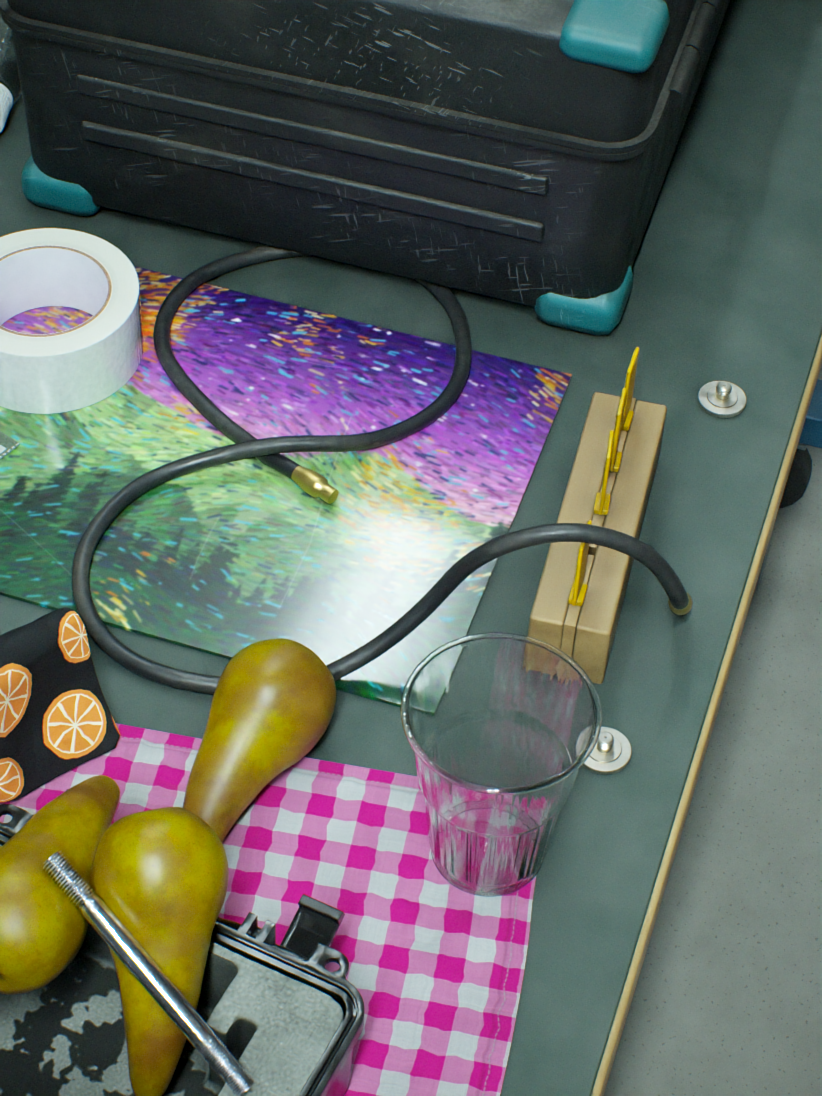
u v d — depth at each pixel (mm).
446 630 1228
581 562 1156
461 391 1345
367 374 1360
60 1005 1054
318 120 1326
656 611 1246
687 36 1345
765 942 2032
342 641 1220
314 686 1137
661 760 1178
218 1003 997
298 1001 998
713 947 2027
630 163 1293
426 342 1380
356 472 1305
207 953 995
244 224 1409
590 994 1083
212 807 1116
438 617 1234
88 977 1065
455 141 1307
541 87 1261
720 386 1347
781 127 1538
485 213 1338
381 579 1251
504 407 1344
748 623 2282
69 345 1299
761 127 1537
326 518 1280
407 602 1240
